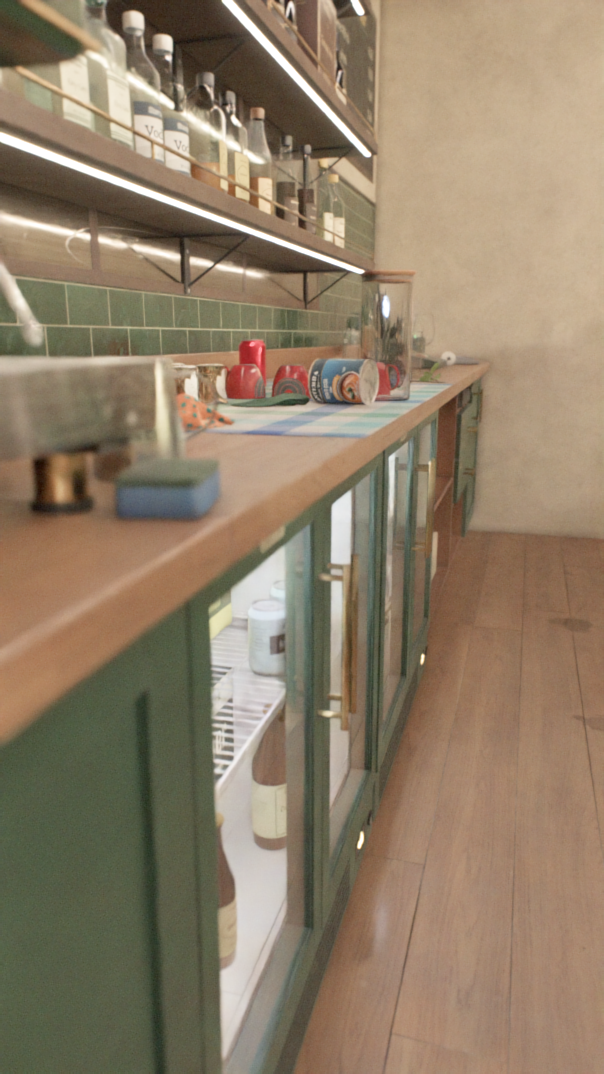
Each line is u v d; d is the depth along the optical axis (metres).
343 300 3.467
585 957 1.344
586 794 1.810
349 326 3.613
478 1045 1.181
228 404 1.539
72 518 0.584
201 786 0.686
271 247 2.119
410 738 2.054
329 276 3.207
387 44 3.805
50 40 0.550
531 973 1.310
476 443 4.059
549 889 1.503
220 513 0.599
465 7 3.679
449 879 1.528
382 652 1.596
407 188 3.929
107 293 1.562
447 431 3.035
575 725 2.126
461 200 3.873
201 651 0.665
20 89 1.272
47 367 0.479
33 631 0.361
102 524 0.565
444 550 3.152
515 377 3.997
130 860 0.571
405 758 1.958
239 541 0.607
